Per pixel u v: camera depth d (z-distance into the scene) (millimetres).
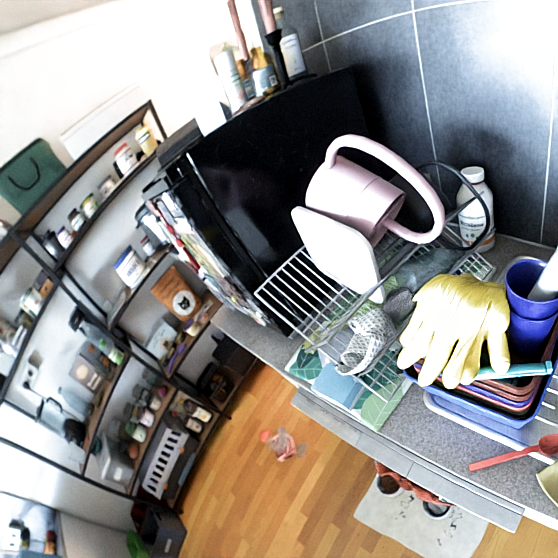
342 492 1323
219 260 382
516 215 698
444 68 409
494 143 544
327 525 1245
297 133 387
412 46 367
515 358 453
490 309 359
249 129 294
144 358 1026
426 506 1270
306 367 592
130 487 810
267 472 1364
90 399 642
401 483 723
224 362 1392
